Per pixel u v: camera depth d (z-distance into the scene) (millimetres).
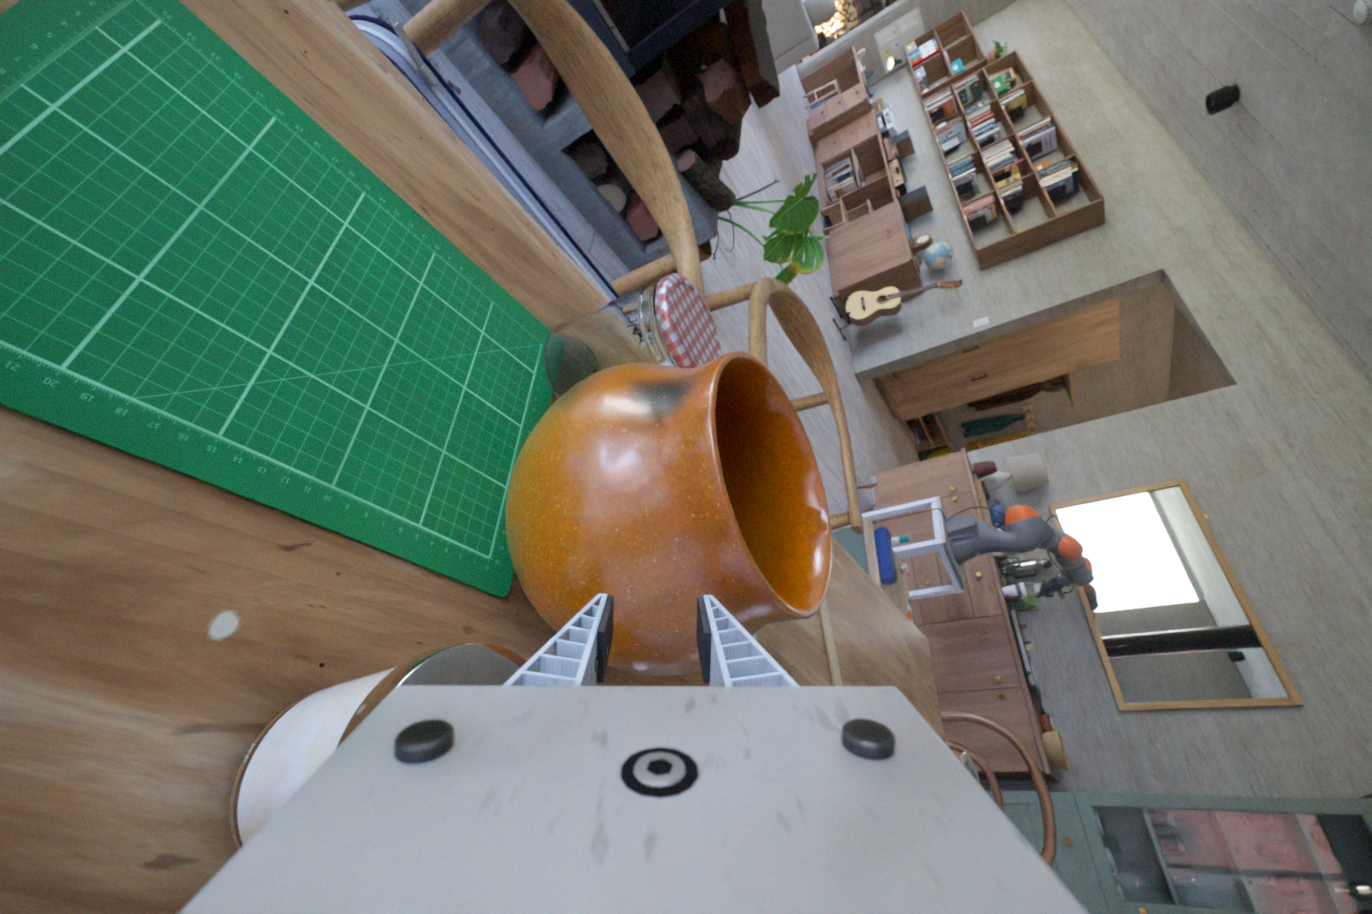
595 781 59
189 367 248
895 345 5369
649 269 972
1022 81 6192
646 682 456
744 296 1318
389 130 381
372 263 339
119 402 226
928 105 6499
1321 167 3224
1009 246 5033
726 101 1745
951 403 6453
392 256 353
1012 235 4951
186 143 272
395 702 73
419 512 323
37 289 215
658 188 918
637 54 1589
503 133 1761
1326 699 2868
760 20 1806
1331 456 3308
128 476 224
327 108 345
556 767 61
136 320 237
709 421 279
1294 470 3361
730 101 1750
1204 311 4051
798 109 6941
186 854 211
